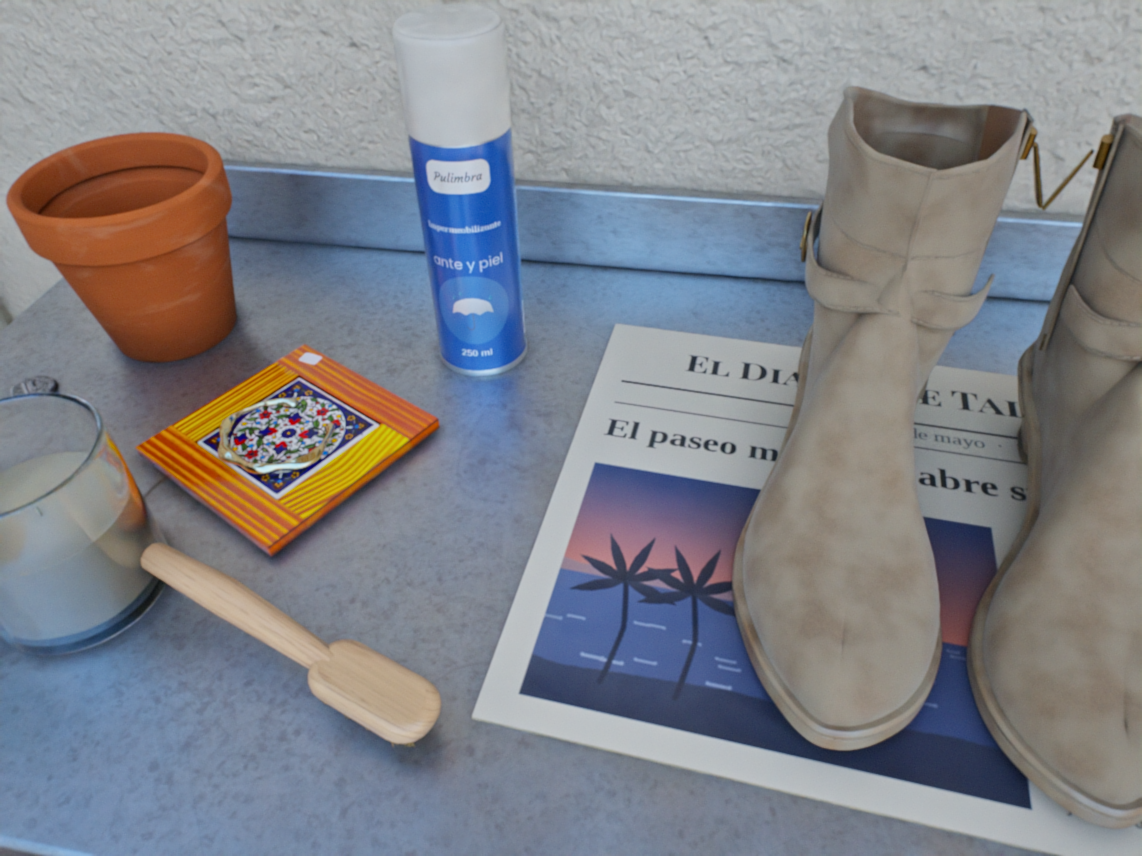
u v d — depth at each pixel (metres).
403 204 0.612
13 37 0.598
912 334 0.362
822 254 0.389
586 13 0.517
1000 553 0.413
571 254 0.614
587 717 0.354
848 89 0.371
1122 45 0.476
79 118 0.632
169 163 0.546
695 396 0.505
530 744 0.347
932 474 0.453
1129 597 0.335
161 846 0.321
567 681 0.366
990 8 0.476
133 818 0.329
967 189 0.332
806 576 0.354
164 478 0.466
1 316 0.773
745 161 0.560
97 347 0.558
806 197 0.569
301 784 0.337
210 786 0.337
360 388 0.504
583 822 0.324
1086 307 0.354
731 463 0.463
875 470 0.366
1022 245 0.547
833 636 0.336
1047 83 0.496
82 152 0.527
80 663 0.381
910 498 0.366
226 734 0.354
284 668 0.376
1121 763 0.301
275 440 0.473
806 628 0.341
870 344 0.365
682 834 0.320
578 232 0.600
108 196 0.544
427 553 0.423
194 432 0.479
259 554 0.425
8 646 0.388
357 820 0.326
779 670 0.349
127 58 0.593
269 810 0.330
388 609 0.398
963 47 0.491
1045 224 0.535
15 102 0.633
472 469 0.466
